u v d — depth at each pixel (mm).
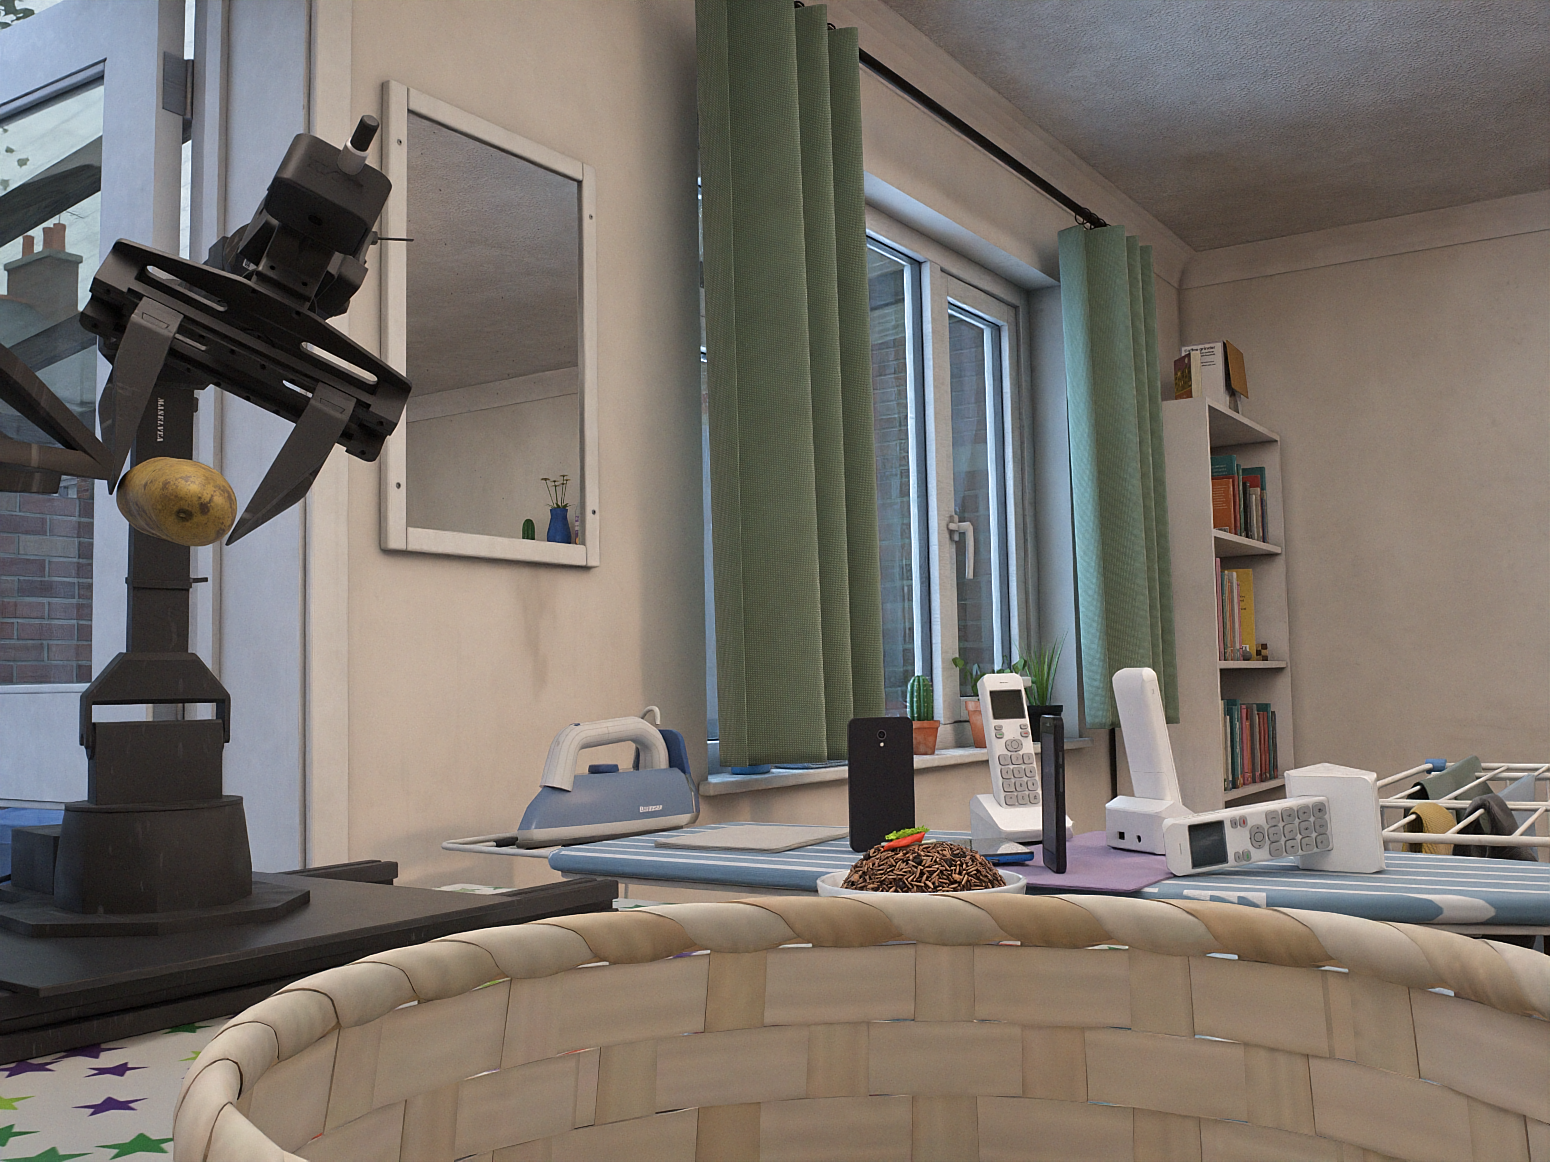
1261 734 4042
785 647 2145
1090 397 3404
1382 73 3118
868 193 2985
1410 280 4158
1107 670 3337
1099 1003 311
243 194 1750
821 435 2250
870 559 2305
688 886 1418
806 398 2165
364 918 995
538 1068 294
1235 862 1215
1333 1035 281
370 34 1786
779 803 2464
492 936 280
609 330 2151
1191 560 3693
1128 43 2959
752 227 2207
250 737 1689
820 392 2255
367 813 1716
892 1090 323
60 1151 631
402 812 1762
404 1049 266
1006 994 317
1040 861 1328
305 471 647
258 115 1742
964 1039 320
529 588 1975
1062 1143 316
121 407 614
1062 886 1171
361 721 1717
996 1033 319
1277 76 3131
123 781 1011
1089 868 1269
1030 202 3560
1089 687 3378
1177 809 1352
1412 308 4152
